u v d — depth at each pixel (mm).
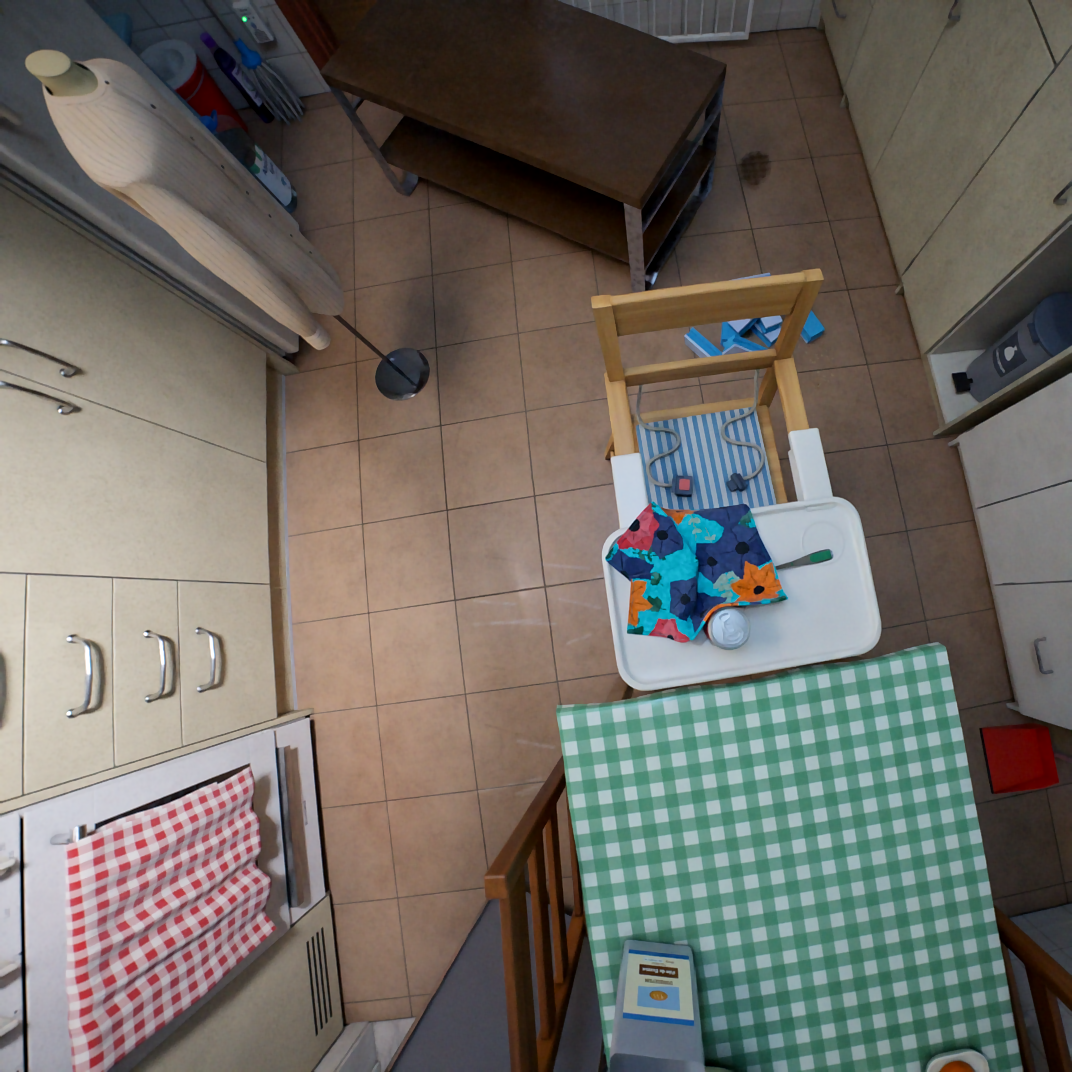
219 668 1150
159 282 1117
